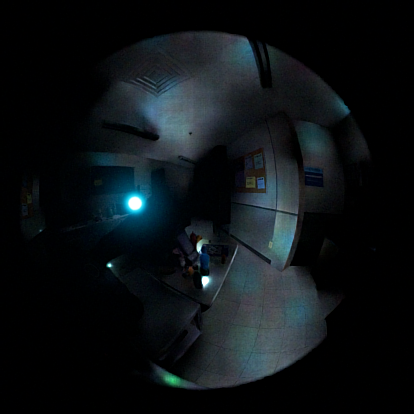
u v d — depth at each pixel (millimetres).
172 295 453
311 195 922
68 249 691
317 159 727
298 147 834
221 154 2430
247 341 316
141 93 522
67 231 720
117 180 1852
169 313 327
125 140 1493
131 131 1214
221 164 2475
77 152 919
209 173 4253
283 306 564
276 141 1050
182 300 422
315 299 347
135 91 454
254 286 1051
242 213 2231
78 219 1174
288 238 1104
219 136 1910
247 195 2003
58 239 521
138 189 2643
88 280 74
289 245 1074
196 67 290
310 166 833
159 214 319
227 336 433
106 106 451
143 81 348
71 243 777
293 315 368
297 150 826
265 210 1562
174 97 737
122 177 1956
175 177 3170
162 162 3416
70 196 995
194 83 528
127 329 107
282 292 773
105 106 440
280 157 1082
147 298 401
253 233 1897
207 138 2020
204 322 640
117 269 1337
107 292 202
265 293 873
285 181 1100
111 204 1997
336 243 408
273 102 598
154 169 3149
